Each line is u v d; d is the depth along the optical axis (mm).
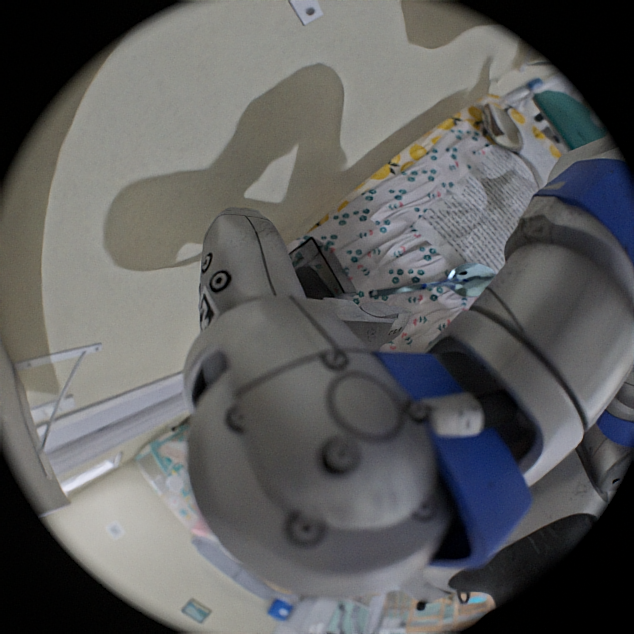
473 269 232
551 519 50
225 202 223
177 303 326
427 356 57
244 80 102
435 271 260
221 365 64
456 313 256
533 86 169
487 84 189
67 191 74
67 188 73
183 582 1084
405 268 274
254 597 1422
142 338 322
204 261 72
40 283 96
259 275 68
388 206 269
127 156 97
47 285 105
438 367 53
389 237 276
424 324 274
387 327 107
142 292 239
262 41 73
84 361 224
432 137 226
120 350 291
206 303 64
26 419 82
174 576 1086
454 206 235
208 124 123
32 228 62
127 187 119
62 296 130
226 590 1322
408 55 121
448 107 243
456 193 231
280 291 68
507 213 206
